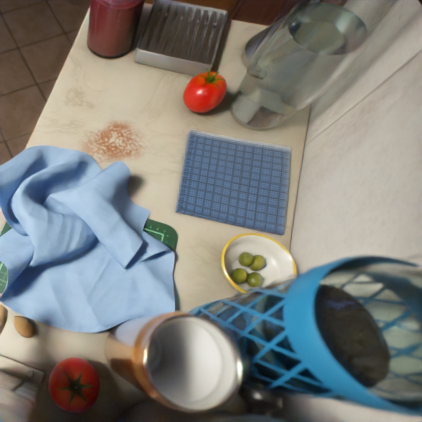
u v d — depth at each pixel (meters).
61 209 0.398
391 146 0.305
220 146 0.425
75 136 0.442
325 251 0.332
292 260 0.345
